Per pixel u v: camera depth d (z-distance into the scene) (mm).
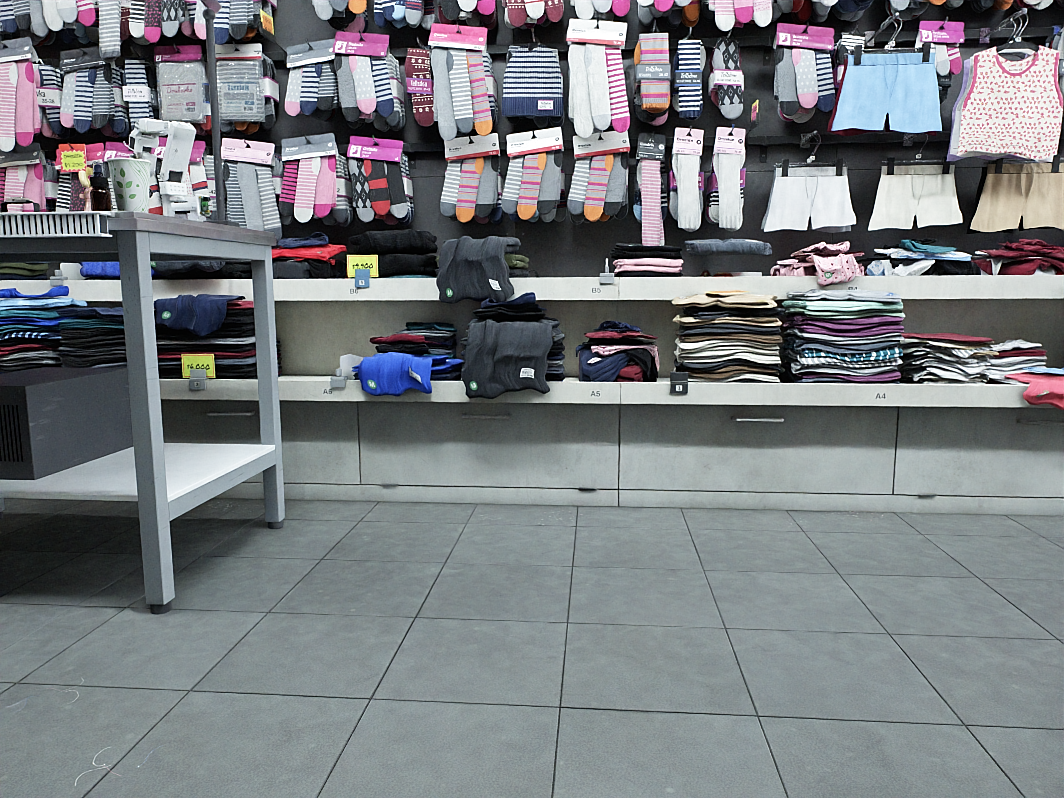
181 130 1802
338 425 2296
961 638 1410
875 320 2104
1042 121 2428
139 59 2769
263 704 1198
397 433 2283
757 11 2504
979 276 2287
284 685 1255
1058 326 2477
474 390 2139
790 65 2558
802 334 2128
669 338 2592
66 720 1156
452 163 2690
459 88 2561
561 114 2644
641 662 1326
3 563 1814
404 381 2177
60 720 1156
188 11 2753
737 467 2207
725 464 2209
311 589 1651
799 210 2648
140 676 1286
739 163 2570
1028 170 2567
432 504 2286
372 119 2735
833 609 1538
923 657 1339
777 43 2541
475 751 1075
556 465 2254
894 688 1237
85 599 1603
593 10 2615
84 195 1849
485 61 2668
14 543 1955
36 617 1517
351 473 2313
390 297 2454
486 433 2259
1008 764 1041
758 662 1324
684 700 1204
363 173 2720
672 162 2606
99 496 1548
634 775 1021
